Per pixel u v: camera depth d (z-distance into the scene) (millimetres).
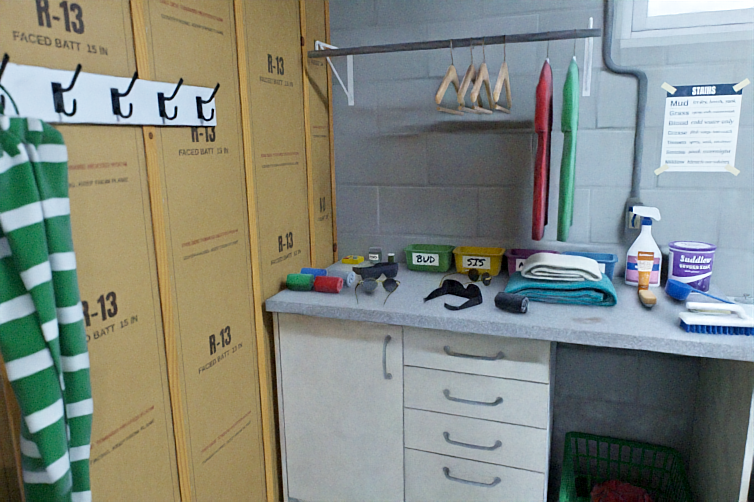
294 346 1812
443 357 1636
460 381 1632
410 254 2092
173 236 1390
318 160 2135
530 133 1981
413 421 1713
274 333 1830
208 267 1525
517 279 1779
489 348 1580
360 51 1824
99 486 1205
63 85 1054
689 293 1660
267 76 1761
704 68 1761
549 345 1519
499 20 1942
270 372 1877
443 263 2060
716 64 1750
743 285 1842
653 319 1512
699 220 1849
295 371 1831
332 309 1689
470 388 1625
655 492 2080
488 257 1990
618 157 1897
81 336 1042
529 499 1630
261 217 1772
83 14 1105
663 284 1859
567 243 2015
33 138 922
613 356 2034
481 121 2033
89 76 1109
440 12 2007
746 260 1825
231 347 1651
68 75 1063
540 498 1617
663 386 1994
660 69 1803
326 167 2206
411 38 2061
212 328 1557
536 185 1582
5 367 988
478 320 1534
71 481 1020
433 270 2080
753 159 1762
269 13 1752
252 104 1691
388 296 1777
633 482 2101
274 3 1775
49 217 958
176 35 1360
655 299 1593
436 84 2062
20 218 903
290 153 1924
